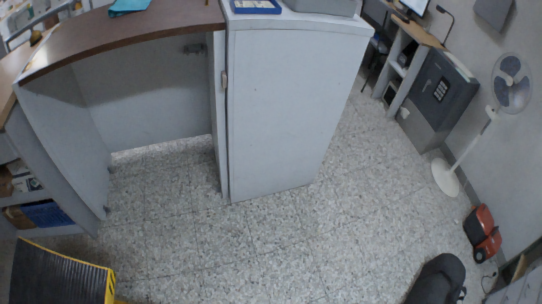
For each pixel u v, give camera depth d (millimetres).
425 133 1657
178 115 1245
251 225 1191
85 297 327
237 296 958
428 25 1722
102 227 986
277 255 1114
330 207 1330
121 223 1035
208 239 1102
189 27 557
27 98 410
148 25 540
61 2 1225
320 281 1058
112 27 530
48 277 306
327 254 1152
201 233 1114
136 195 1155
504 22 898
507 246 1087
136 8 606
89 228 877
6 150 340
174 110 1209
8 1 1365
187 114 1266
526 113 900
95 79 857
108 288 367
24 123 430
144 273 918
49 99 563
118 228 1013
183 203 1193
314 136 1068
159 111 1171
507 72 904
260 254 1104
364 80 2303
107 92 939
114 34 501
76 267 359
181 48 973
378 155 1657
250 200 1279
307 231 1218
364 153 1644
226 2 640
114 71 887
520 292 557
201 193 1251
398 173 1581
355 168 1542
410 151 1757
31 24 1044
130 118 1114
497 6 901
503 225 1158
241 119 832
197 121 1332
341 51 755
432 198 1486
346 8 707
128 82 965
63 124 682
